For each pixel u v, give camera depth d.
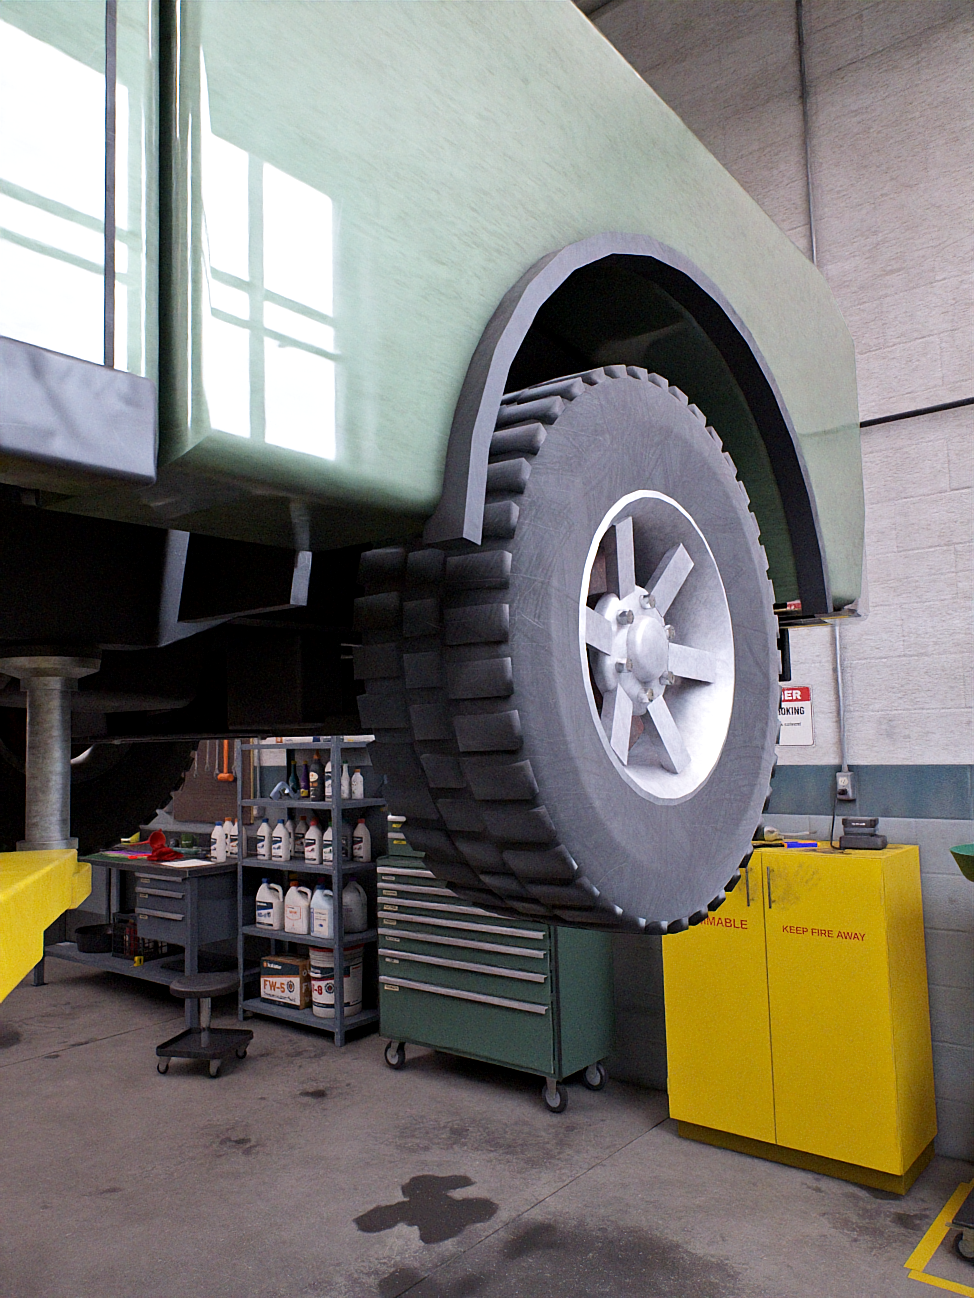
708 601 1.570
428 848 1.281
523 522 1.143
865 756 3.810
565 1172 3.519
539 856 1.168
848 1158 3.349
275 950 5.880
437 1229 3.137
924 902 3.647
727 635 1.579
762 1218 3.151
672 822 1.376
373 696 1.226
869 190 3.911
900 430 3.788
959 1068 3.544
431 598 1.164
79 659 1.211
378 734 1.239
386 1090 4.384
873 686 3.804
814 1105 3.431
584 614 1.248
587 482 1.252
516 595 1.121
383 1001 4.644
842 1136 3.365
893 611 3.770
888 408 3.822
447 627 1.143
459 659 1.140
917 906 3.601
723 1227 3.101
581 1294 2.753
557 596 1.177
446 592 1.160
